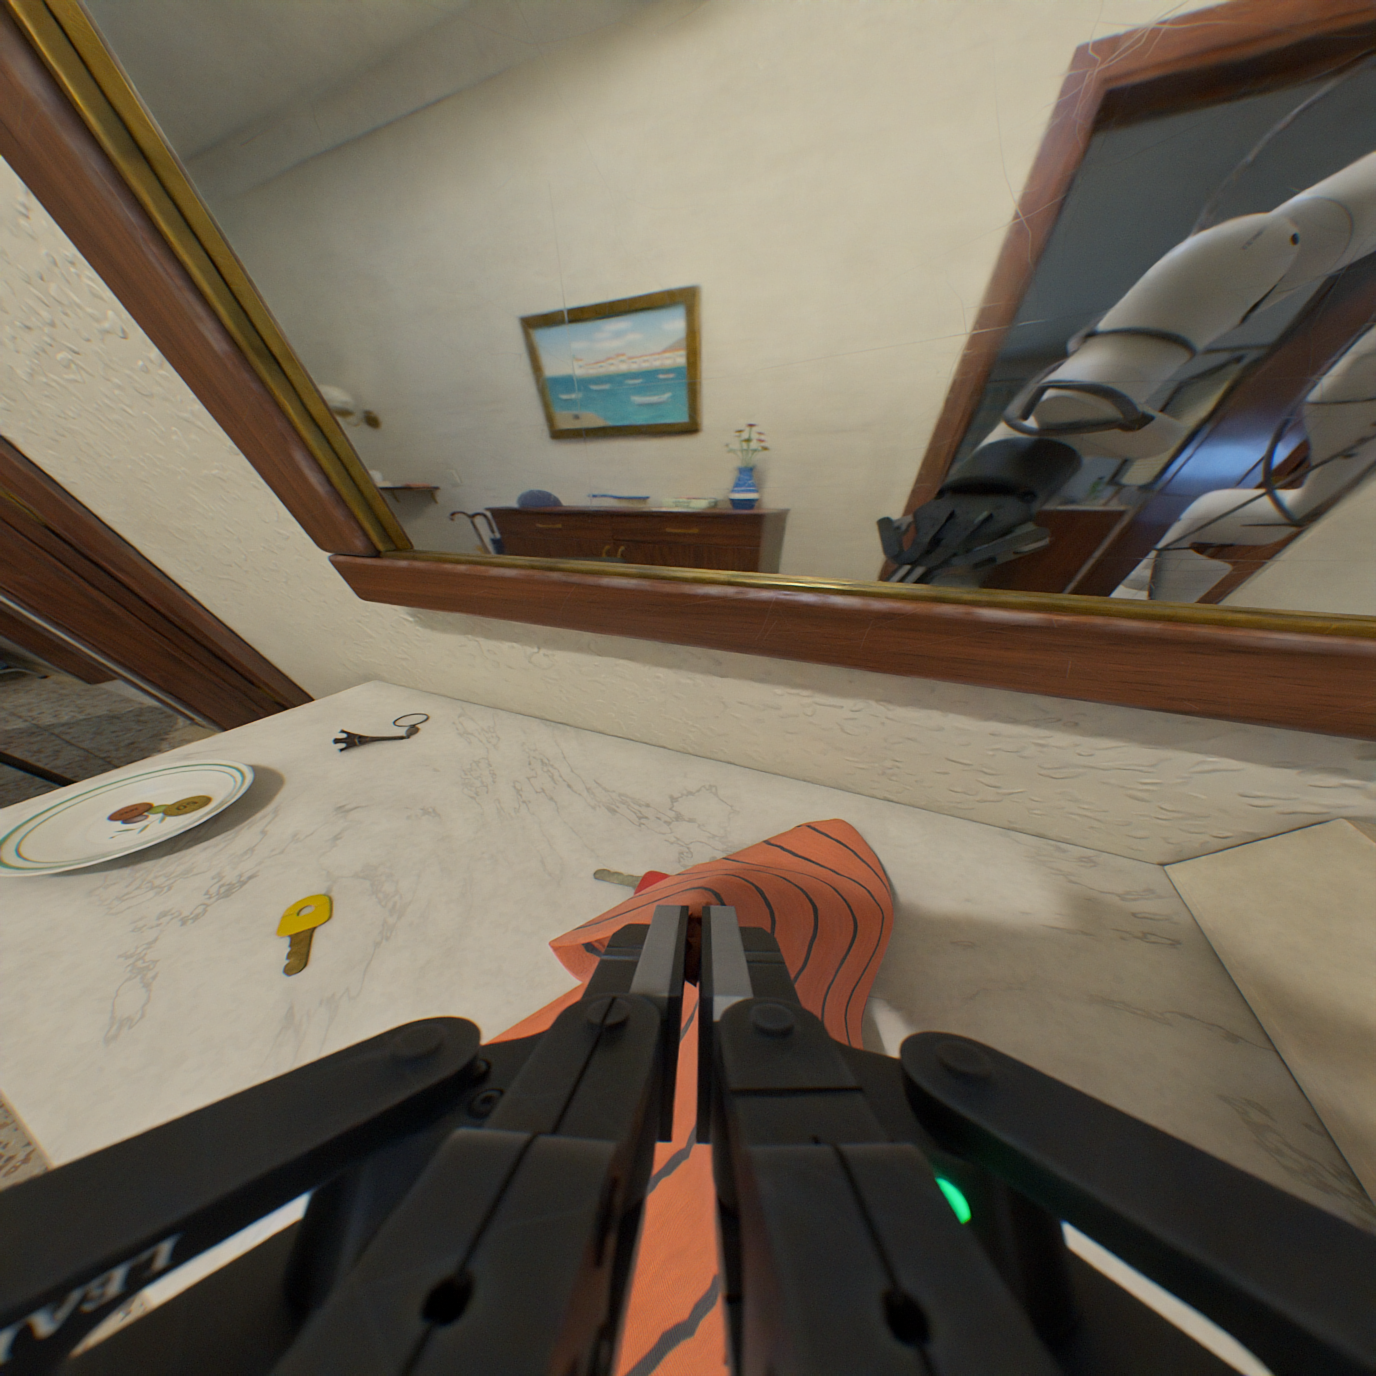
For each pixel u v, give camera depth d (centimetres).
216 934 22.1
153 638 111.8
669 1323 11.5
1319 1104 15.5
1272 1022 17.7
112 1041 17.9
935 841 27.4
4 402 34.0
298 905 23.5
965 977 19.9
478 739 38.7
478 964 20.6
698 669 27.9
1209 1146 14.8
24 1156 54.2
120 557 48.2
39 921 22.9
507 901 23.7
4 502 87.5
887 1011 18.7
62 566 95.7
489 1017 18.6
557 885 24.6
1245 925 20.1
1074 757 22.2
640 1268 12.4
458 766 35.1
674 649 27.2
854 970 15.8
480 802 31.1
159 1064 17.2
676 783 32.9
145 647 112.0
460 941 21.7
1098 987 19.5
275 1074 16.9
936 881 24.7
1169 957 20.7
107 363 26.2
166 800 31.0
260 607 47.4
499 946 21.4
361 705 44.9
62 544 95.2
